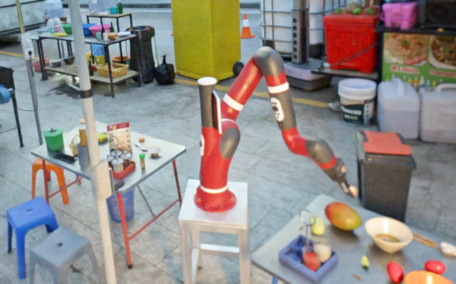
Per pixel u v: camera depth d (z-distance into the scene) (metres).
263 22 6.179
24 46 3.826
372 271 1.492
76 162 2.577
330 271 1.514
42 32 6.650
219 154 1.878
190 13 5.509
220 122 1.784
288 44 5.897
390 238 1.616
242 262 1.860
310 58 5.628
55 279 2.040
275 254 1.628
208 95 1.850
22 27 3.836
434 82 3.522
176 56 5.976
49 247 2.165
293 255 1.606
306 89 4.778
